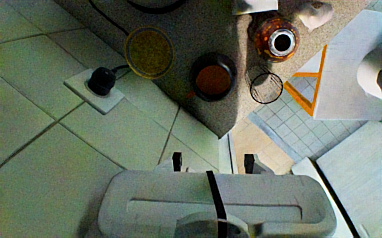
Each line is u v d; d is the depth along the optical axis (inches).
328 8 14.70
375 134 50.52
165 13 17.31
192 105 21.87
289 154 64.53
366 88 24.80
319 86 26.81
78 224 7.54
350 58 24.22
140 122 14.84
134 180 7.74
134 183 7.60
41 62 11.79
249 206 6.58
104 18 18.62
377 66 21.79
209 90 20.44
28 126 8.67
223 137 24.98
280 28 14.86
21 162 7.49
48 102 10.33
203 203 6.74
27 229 6.19
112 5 18.02
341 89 26.19
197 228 5.77
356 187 46.67
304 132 60.58
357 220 41.64
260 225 5.46
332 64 24.88
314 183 7.02
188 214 6.43
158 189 7.30
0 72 9.22
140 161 12.23
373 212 39.67
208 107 21.79
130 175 8.00
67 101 11.33
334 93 26.56
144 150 13.12
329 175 55.32
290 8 16.72
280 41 17.80
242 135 63.18
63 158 8.95
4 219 5.85
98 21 18.79
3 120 7.95
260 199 6.68
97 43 18.35
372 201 41.34
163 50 15.13
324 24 16.93
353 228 44.49
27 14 13.77
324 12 14.81
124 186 7.49
